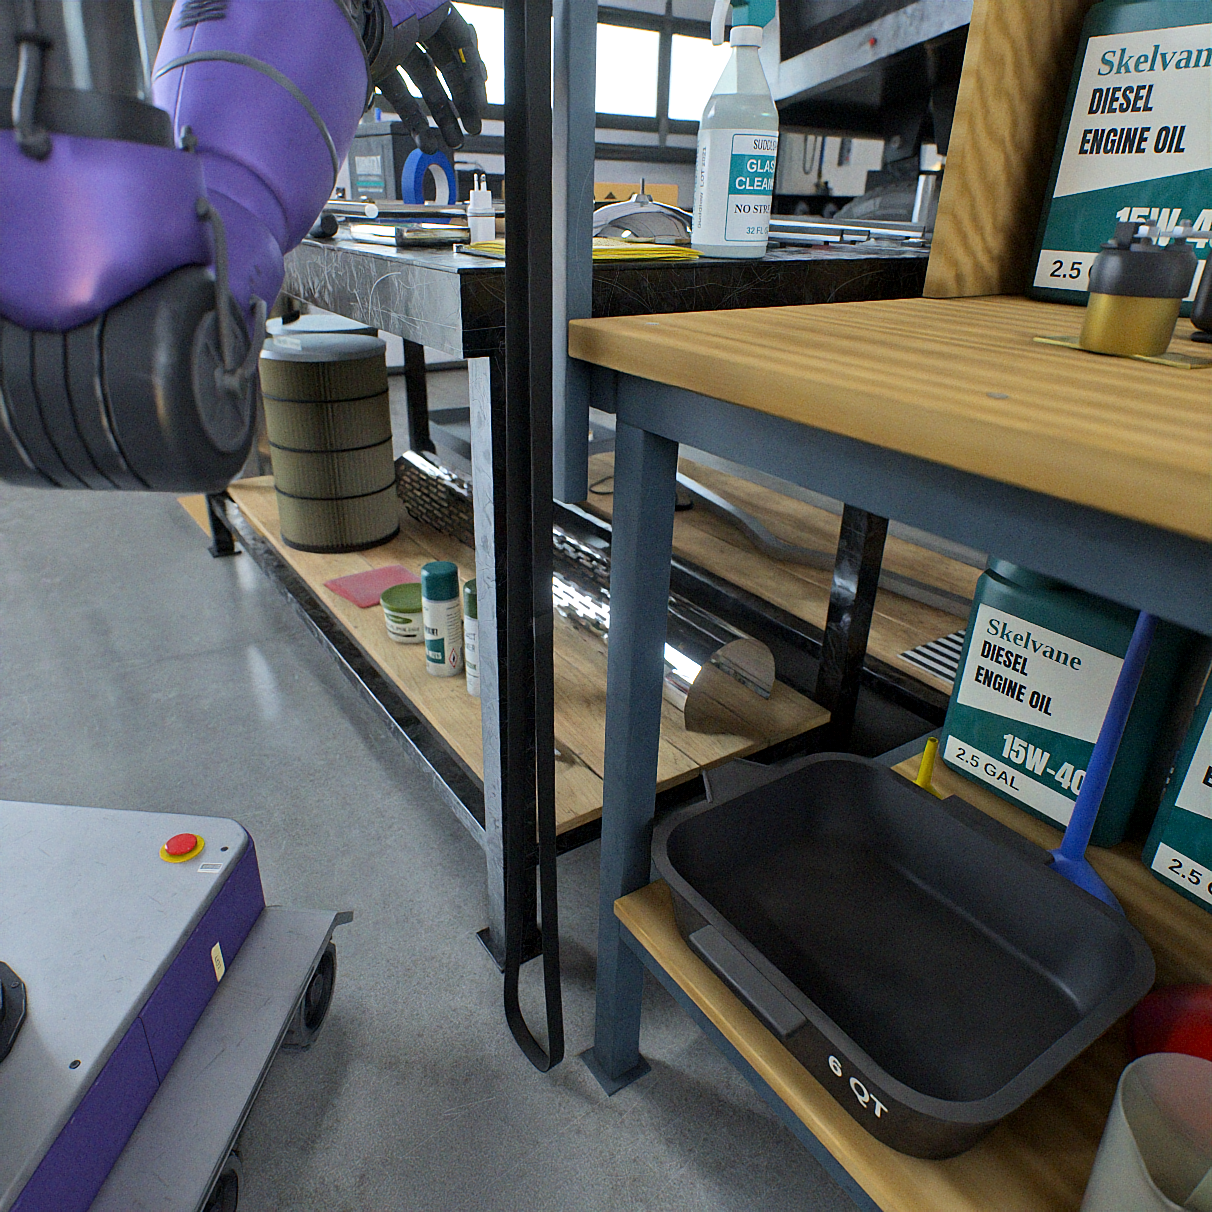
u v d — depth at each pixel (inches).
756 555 81.81
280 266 21.92
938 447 17.71
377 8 30.16
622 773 33.86
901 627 68.60
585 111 25.79
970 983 32.40
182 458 16.63
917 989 32.10
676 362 23.96
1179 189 31.50
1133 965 29.03
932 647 65.57
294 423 74.72
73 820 40.88
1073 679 38.14
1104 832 39.15
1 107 14.72
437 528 80.69
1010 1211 25.25
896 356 22.85
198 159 16.86
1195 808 35.53
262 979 38.09
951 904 35.86
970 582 77.09
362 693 61.05
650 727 33.39
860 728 69.63
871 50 128.74
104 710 69.38
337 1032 43.45
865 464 20.80
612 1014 39.46
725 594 75.64
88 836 39.91
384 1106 40.01
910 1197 25.53
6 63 14.66
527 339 28.84
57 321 15.47
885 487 20.46
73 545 100.58
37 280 15.20
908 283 44.73
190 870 38.09
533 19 23.90
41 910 35.80
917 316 30.98
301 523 79.22
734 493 98.67
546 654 32.33
